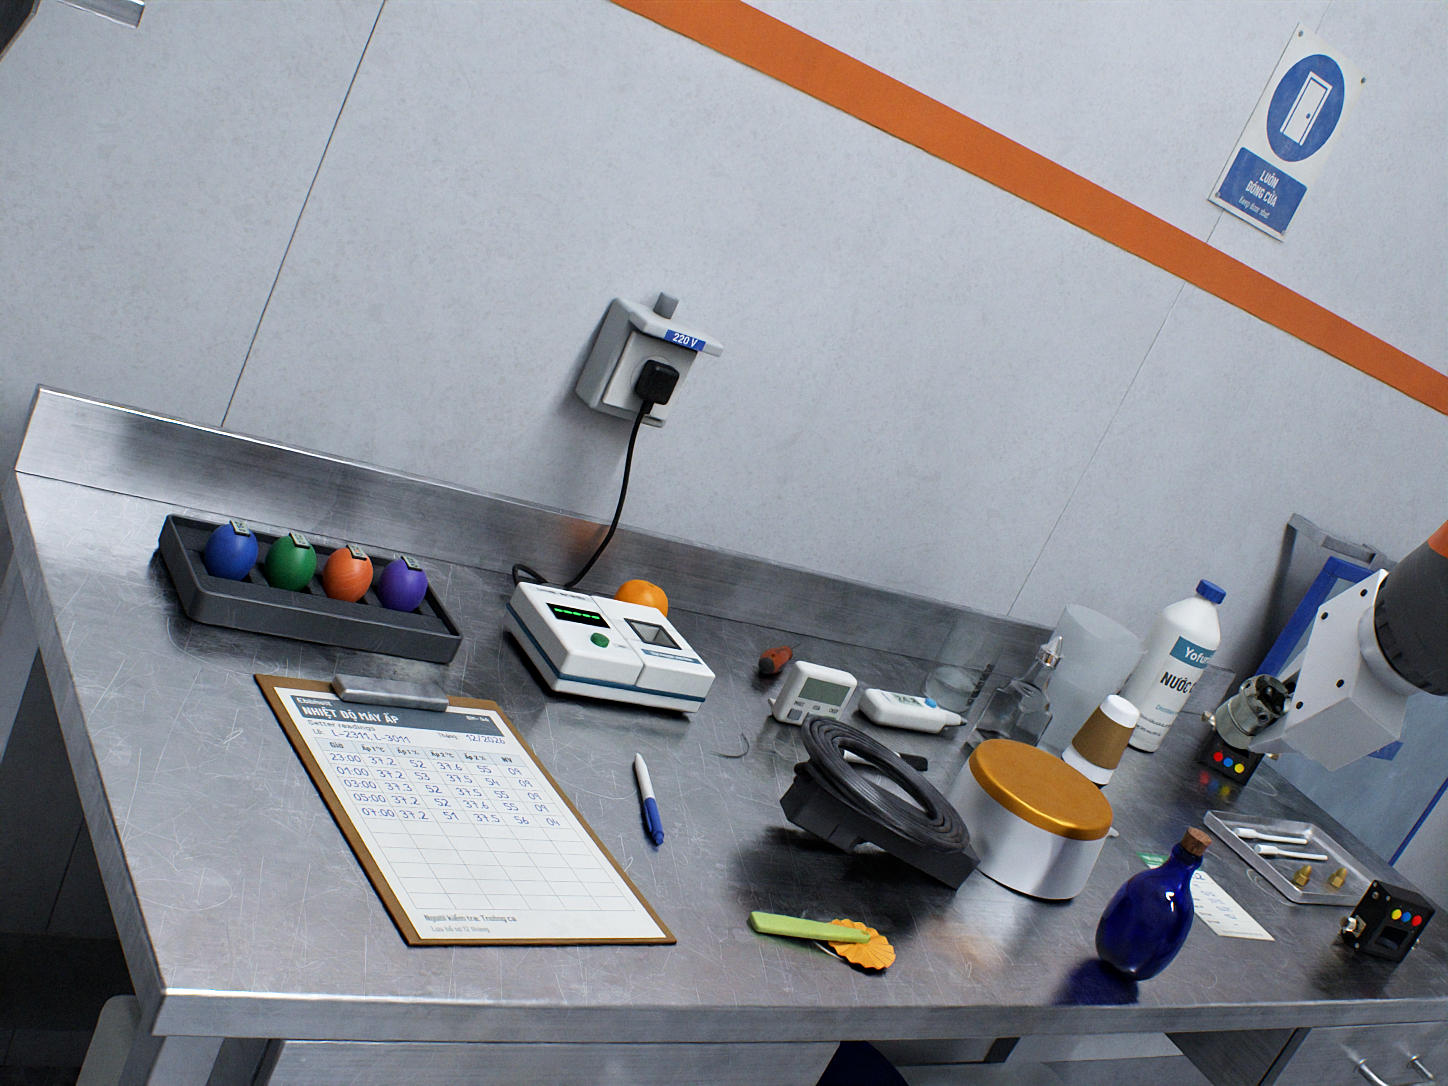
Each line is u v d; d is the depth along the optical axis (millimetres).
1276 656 2457
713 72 1613
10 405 1423
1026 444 2094
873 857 1459
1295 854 2000
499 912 1097
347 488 1541
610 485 1799
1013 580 2210
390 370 1598
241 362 1516
